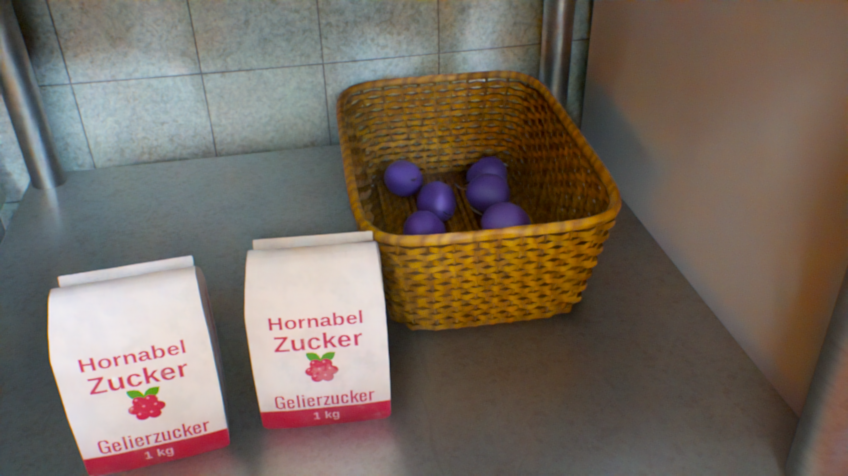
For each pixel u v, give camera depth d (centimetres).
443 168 97.0
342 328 58.7
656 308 75.4
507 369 68.9
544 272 69.9
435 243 64.9
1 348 73.1
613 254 82.9
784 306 68.5
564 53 100.0
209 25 97.2
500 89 94.3
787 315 68.3
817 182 62.4
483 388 67.1
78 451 62.7
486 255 67.0
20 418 65.9
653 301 76.3
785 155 65.9
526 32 105.1
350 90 90.4
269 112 104.3
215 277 81.1
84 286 56.0
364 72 103.8
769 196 68.7
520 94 93.6
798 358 67.6
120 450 59.4
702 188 79.4
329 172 99.0
